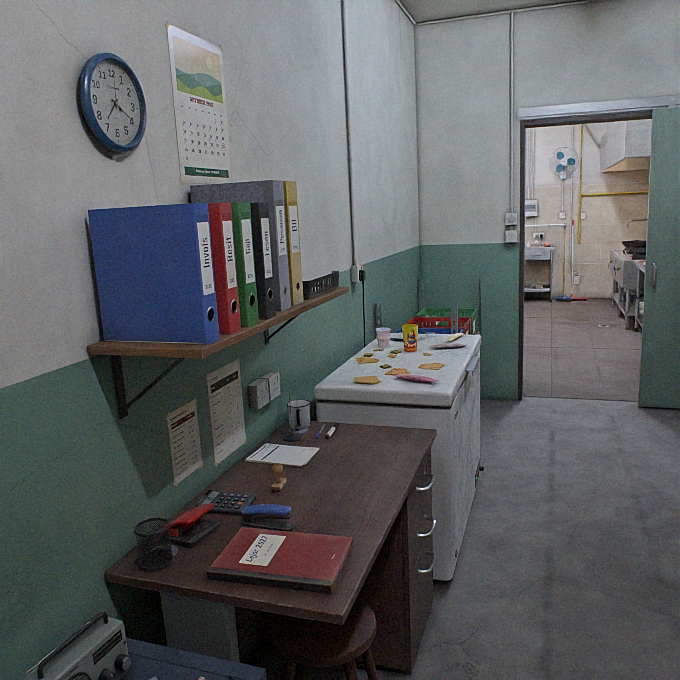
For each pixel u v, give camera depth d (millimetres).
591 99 4252
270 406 2295
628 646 2121
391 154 3947
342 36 2987
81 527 1363
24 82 1187
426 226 4807
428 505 2245
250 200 1670
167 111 1640
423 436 2194
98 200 1396
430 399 2348
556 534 2875
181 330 1326
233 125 1983
